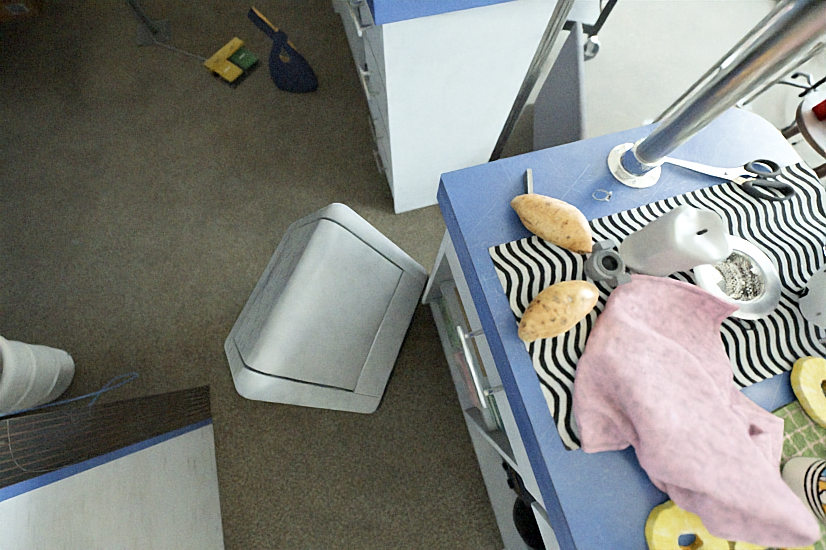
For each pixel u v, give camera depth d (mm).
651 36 1786
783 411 302
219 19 1786
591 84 1658
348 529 1019
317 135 1527
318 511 1034
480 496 1054
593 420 290
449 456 1092
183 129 1531
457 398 1154
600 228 367
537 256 355
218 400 1140
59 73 1644
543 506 393
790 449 291
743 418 271
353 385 498
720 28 1821
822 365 308
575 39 1175
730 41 1786
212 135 1521
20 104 1574
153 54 1693
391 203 1411
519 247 358
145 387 1150
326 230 441
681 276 349
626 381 272
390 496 1051
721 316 319
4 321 1219
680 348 289
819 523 271
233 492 1048
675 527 267
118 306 1246
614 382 281
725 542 263
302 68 1466
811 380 304
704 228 296
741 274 346
